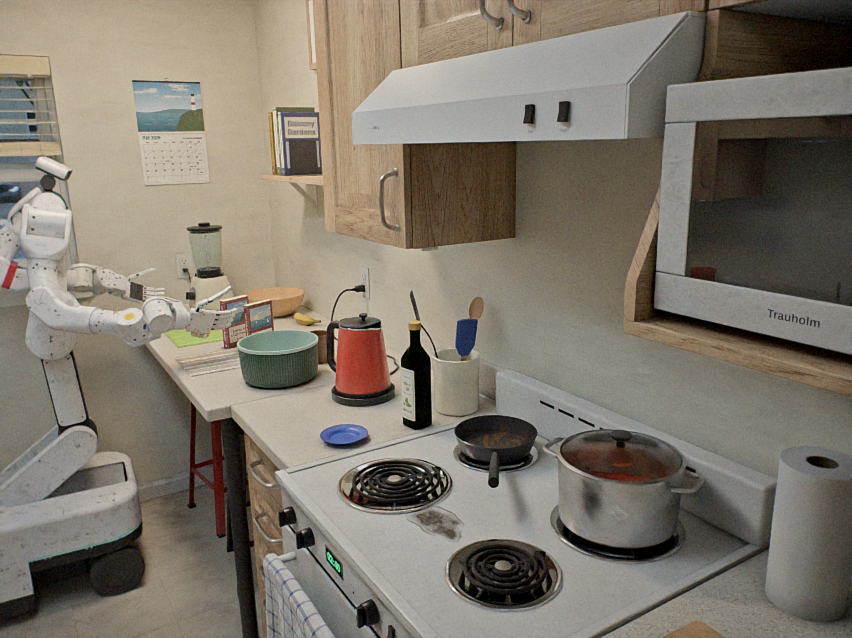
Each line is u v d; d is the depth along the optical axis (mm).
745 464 1271
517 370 1820
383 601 1098
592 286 1538
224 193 3171
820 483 964
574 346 1618
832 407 1117
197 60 2995
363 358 1867
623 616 1028
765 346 754
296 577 1502
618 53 880
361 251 2512
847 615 1025
